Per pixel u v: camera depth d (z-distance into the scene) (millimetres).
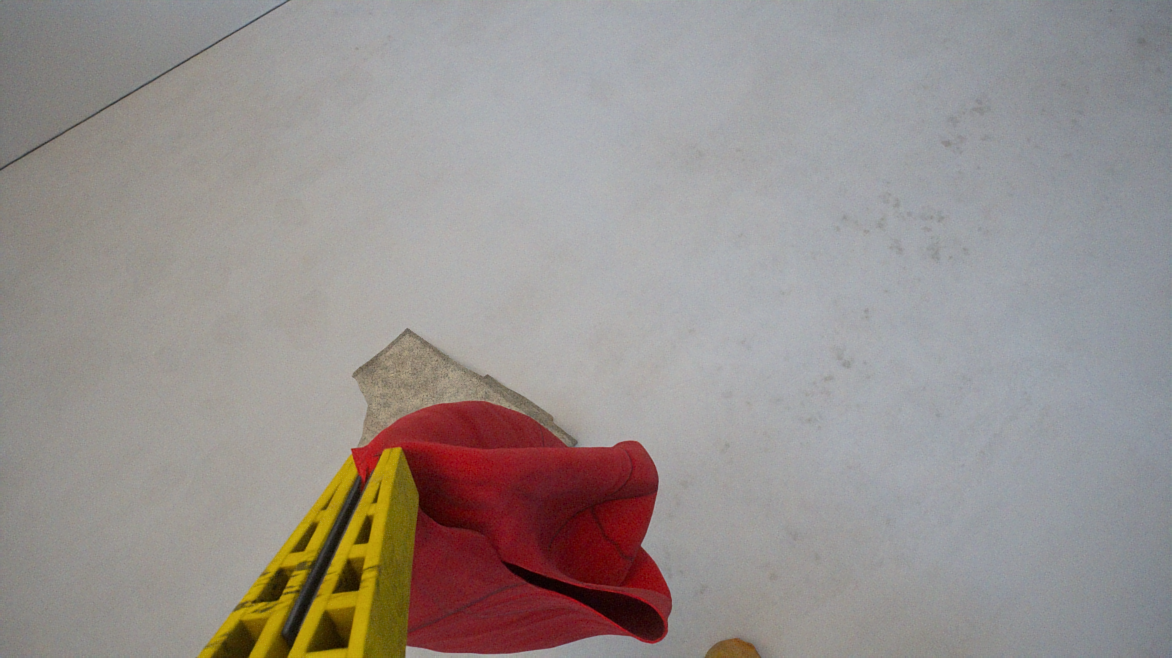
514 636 229
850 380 575
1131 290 578
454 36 776
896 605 507
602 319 622
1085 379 554
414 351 620
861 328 591
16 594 584
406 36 784
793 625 509
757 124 685
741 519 542
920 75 685
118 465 620
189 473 609
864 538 527
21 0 665
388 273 666
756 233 638
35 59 712
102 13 717
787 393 577
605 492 239
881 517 531
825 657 499
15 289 708
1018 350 569
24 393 659
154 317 676
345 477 134
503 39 766
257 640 107
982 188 630
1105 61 667
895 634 500
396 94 753
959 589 507
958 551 516
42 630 570
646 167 680
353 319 650
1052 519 518
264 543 577
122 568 583
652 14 756
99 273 704
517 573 252
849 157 658
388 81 761
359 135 736
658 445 572
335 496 129
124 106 791
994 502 527
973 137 651
